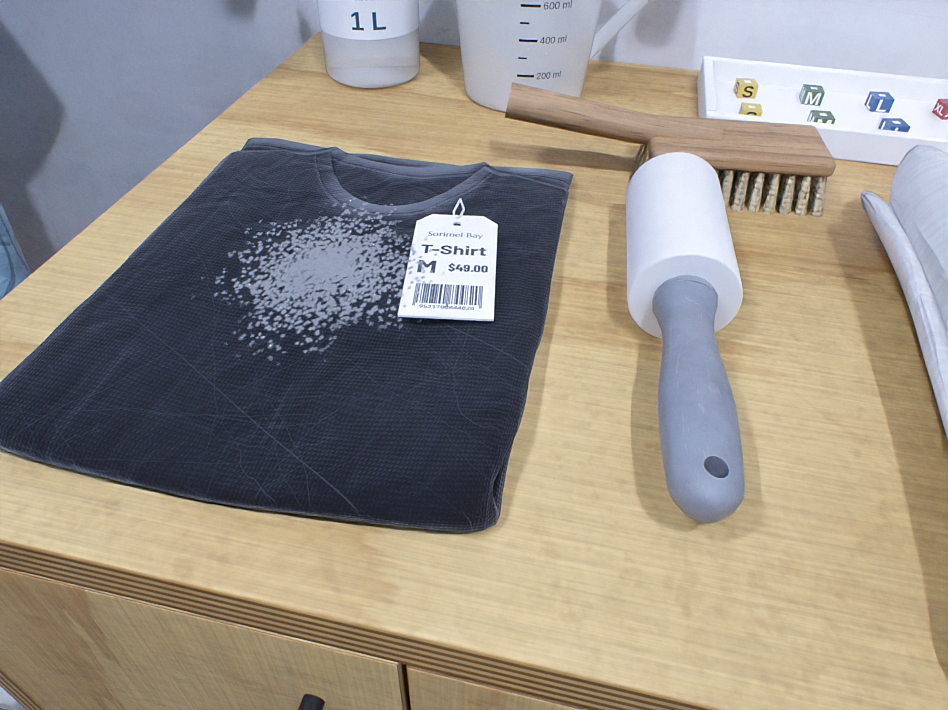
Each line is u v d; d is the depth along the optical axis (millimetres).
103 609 277
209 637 271
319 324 332
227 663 287
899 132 470
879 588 245
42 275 370
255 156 449
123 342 309
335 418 285
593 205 434
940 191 338
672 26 590
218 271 356
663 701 220
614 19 531
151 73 732
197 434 277
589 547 255
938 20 545
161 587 249
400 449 266
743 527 263
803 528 263
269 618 246
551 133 508
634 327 348
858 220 427
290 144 471
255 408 290
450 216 387
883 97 526
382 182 441
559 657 225
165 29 695
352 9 516
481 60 511
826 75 553
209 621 261
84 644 312
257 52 690
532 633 231
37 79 769
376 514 249
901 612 239
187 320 328
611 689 222
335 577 244
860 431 300
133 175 830
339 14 522
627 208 380
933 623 236
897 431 300
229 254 368
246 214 397
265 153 453
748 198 439
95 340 308
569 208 431
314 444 274
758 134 433
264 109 529
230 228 385
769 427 300
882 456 290
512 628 232
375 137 498
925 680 222
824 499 273
